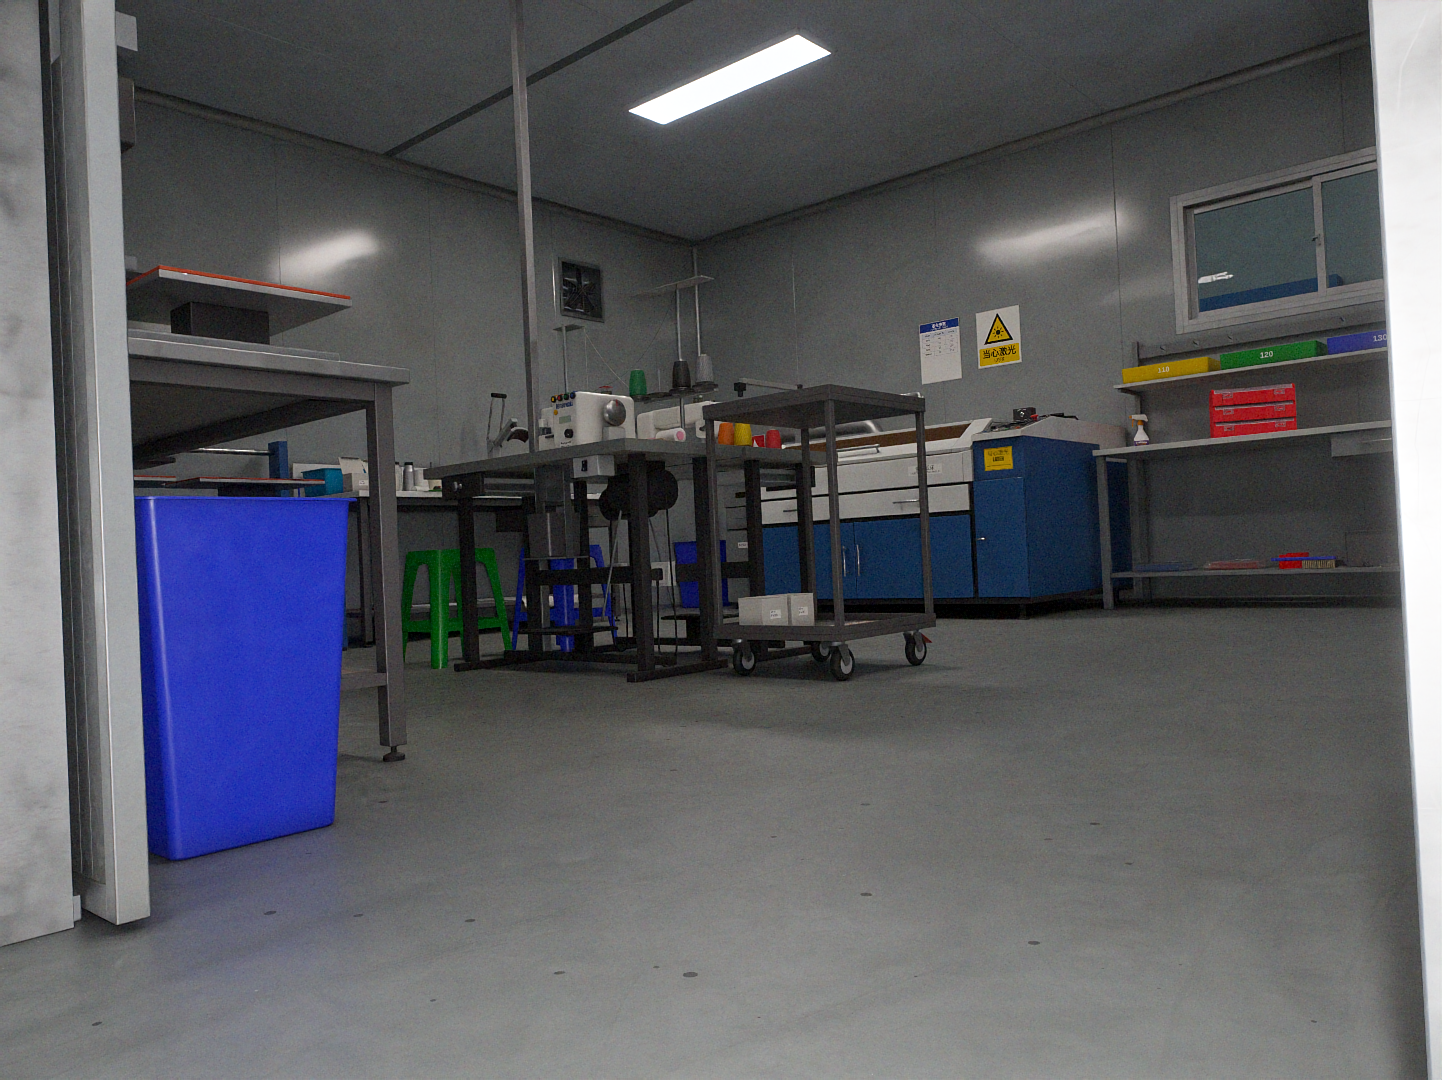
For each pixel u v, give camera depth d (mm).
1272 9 5076
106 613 1172
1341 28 5303
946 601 5494
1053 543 5403
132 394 2176
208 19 4713
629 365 7851
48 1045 896
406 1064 831
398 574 2179
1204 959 963
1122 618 5012
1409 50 361
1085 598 6399
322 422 6025
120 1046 888
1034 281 6573
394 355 6389
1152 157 6088
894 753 1993
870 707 2583
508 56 5187
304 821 1595
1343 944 982
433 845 1486
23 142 1198
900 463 5636
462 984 986
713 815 1582
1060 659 3423
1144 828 1403
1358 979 905
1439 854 360
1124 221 6201
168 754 1450
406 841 1515
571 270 7618
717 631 3376
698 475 3614
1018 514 5201
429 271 6598
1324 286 5540
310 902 1254
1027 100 5992
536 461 3543
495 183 6901
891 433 5938
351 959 1063
